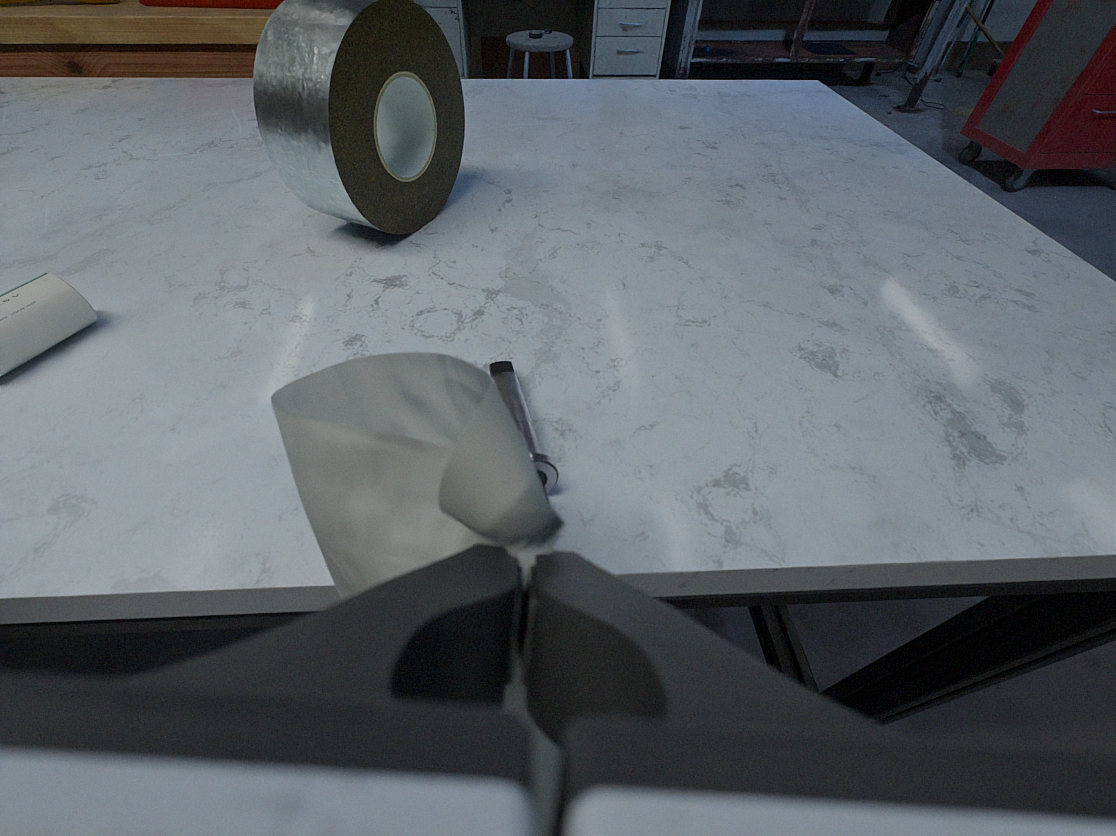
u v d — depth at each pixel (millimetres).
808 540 210
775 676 58
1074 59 2040
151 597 195
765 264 360
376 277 341
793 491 227
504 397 242
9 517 212
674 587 212
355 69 286
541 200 425
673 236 386
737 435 249
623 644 65
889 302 330
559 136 529
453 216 403
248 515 215
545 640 76
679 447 244
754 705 51
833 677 922
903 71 3864
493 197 428
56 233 375
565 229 391
